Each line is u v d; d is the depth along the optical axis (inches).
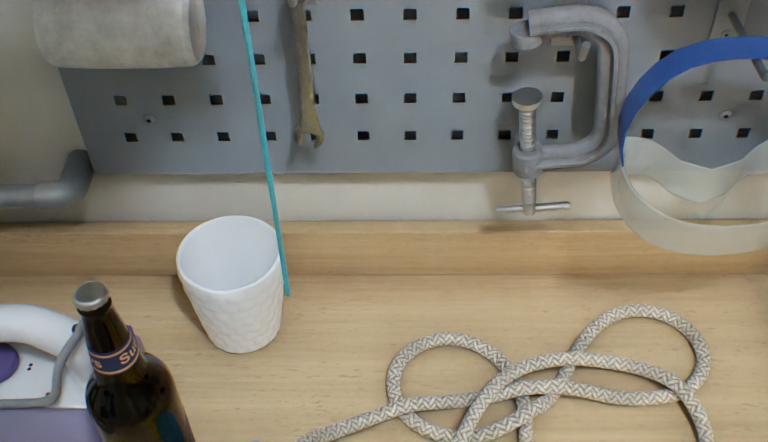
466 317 31.96
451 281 33.16
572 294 32.58
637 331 31.33
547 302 32.34
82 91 27.42
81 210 32.26
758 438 28.26
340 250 32.48
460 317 31.96
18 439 27.93
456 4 24.97
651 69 23.88
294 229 31.98
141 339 31.64
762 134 28.13
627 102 24.29
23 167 30.79
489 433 27.93
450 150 28.86
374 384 30.05
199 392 30.01
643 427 28.64
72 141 29.89
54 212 32.36
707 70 26.41
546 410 28.70
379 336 31.46
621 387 29.72
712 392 29.49
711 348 30.73
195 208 32.07
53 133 29.65
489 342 31.15
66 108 28.87
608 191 31.07
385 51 26.15
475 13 25.16
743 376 29.90
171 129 28.45
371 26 25.54
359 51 26.16
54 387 24.76
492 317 31.93
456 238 31.90
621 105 25.48
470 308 32.24
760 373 29.97
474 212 31.94
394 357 30.81
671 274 33.13
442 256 32.61
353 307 32.41
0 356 27.14
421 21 25.39
